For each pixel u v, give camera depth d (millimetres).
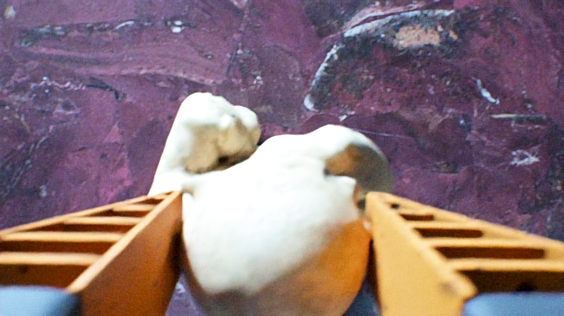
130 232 87
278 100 246
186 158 163
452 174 256
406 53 254
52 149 235
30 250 85
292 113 247
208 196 111
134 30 239
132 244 83
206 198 111
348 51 250
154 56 240
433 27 255
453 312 65
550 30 262
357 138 138
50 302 59
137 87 239
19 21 233
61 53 235
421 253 80
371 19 251
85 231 96
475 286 75
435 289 73
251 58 245
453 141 256
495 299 61
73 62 236
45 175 234
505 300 61
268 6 246
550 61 262
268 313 102
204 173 166
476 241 87
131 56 239
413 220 108
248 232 101
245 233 101
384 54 252
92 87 237
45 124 234
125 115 238
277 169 111
